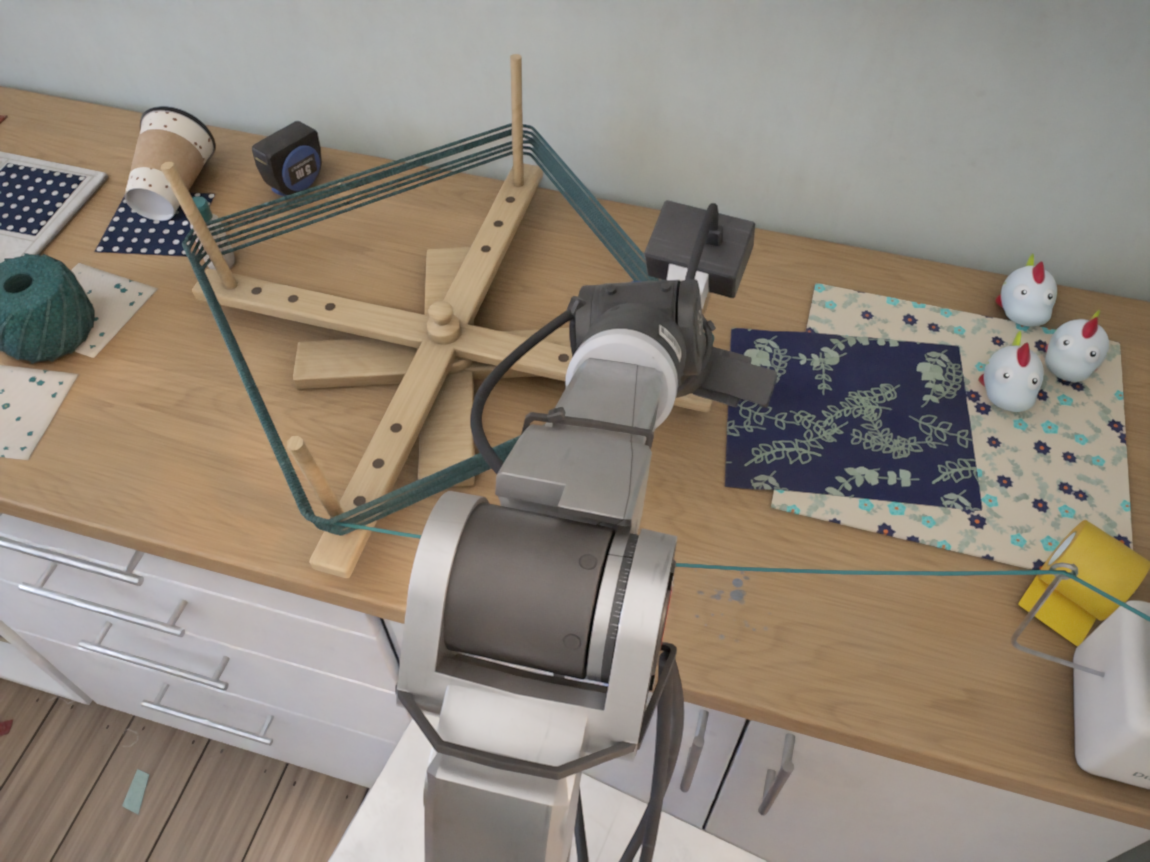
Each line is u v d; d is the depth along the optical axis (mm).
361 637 965
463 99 1073
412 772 681
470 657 372
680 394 680
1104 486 854
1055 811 809
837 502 845
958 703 740
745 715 758
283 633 1025
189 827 1547
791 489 852
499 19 981
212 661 1192
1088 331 889
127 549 956
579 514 352
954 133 937
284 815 1558
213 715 1423
